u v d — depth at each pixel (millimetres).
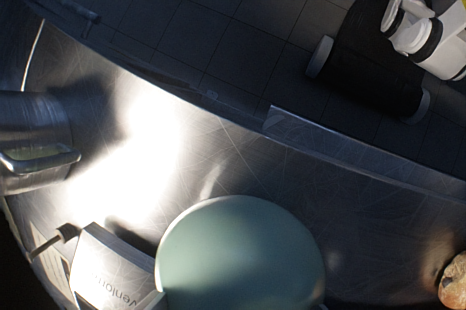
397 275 212
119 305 98
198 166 184
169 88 208
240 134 194
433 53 553
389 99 992
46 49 150
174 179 178
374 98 1005
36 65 144
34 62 143
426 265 220
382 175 257
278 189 196
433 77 1270
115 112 170
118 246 137
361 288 203
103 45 458
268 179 195
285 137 250
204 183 184
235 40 1070
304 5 1150
